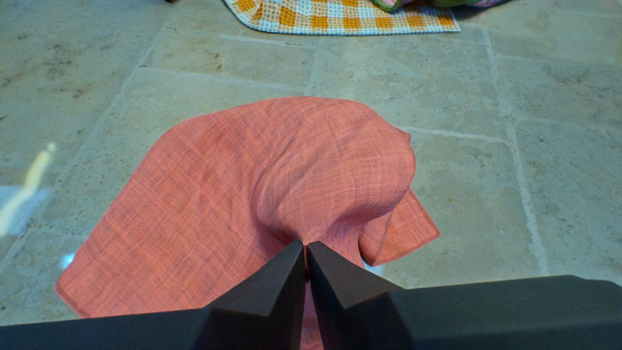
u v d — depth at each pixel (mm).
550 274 163
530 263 165
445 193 187
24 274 159
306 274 88
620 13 293
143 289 151
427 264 164
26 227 172
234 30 270
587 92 235
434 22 276
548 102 229
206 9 287
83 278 147
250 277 58
